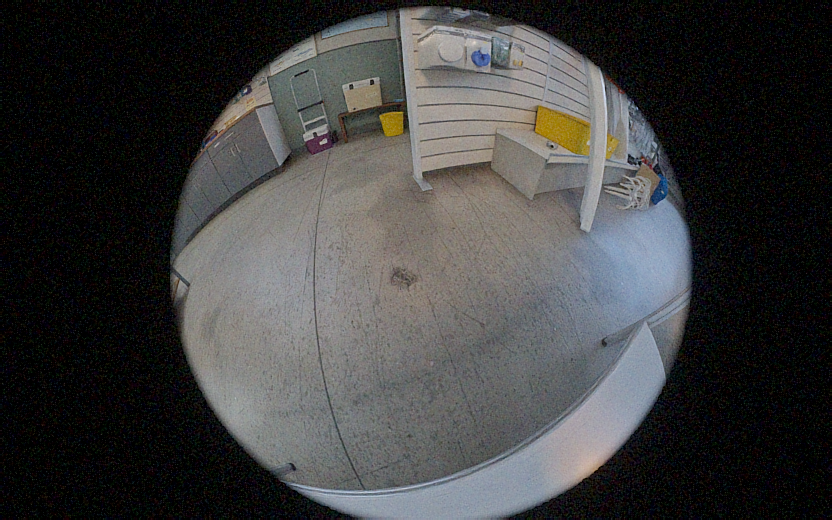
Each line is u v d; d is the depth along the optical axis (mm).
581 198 973
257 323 546
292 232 849
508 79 625
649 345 234
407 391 445
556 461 155
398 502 133
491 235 767
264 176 1401
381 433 371
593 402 209
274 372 444
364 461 311
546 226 799
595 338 478
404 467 308
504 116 838
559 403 380
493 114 815
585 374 415
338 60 1019
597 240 747
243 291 635
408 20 270
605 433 154
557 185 961
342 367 480
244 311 573
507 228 791
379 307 596
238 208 1194
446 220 827
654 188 978
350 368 480
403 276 650
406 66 506
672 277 557
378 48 1058
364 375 470
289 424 344
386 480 276
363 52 1046
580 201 949
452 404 421
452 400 427
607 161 816
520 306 578
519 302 587
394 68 1368
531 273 650
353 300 612
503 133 872
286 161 1743
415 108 686
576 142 688
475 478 165
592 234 772
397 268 680
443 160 994
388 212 879
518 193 961
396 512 114
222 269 730
